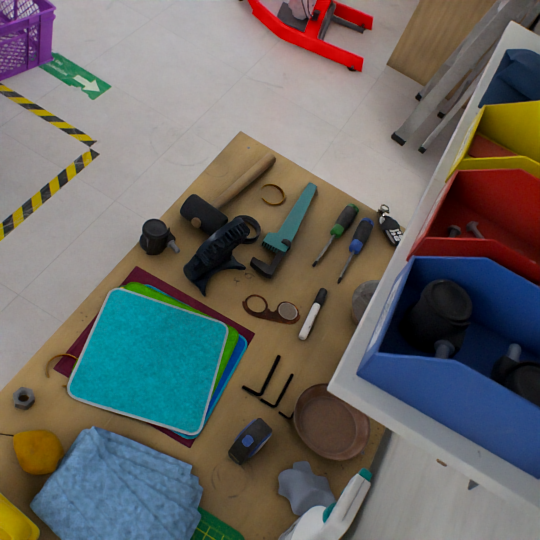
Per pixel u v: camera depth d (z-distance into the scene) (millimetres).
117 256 2269
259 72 3132
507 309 658
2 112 2504
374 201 2830
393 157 3049
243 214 1458
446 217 774
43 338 2011
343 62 3332
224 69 3066
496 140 897
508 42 1091
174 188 2533
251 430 1086
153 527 982
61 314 2076
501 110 867
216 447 1121
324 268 1434
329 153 2930
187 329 1232
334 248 1478
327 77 3273
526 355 681
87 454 1008
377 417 602
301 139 2930
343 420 1220
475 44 2663
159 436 1103
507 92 966
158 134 2682
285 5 3486
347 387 598
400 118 3250
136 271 1284
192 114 2815
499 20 2564
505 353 674
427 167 3080
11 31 2466
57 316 2068
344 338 1338
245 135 1615
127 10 3114
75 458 999
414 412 604
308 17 3417
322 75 3270
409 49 3392
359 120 3141
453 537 739
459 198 793
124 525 971
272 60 3220
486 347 672
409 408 605
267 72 3150
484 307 669
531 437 565
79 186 2402
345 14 3587
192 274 1285
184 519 1008
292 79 3177
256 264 1354
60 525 953
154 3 3211
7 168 2353
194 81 2949
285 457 1147
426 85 3303
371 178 2914
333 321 1355
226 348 1235
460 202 796
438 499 846
